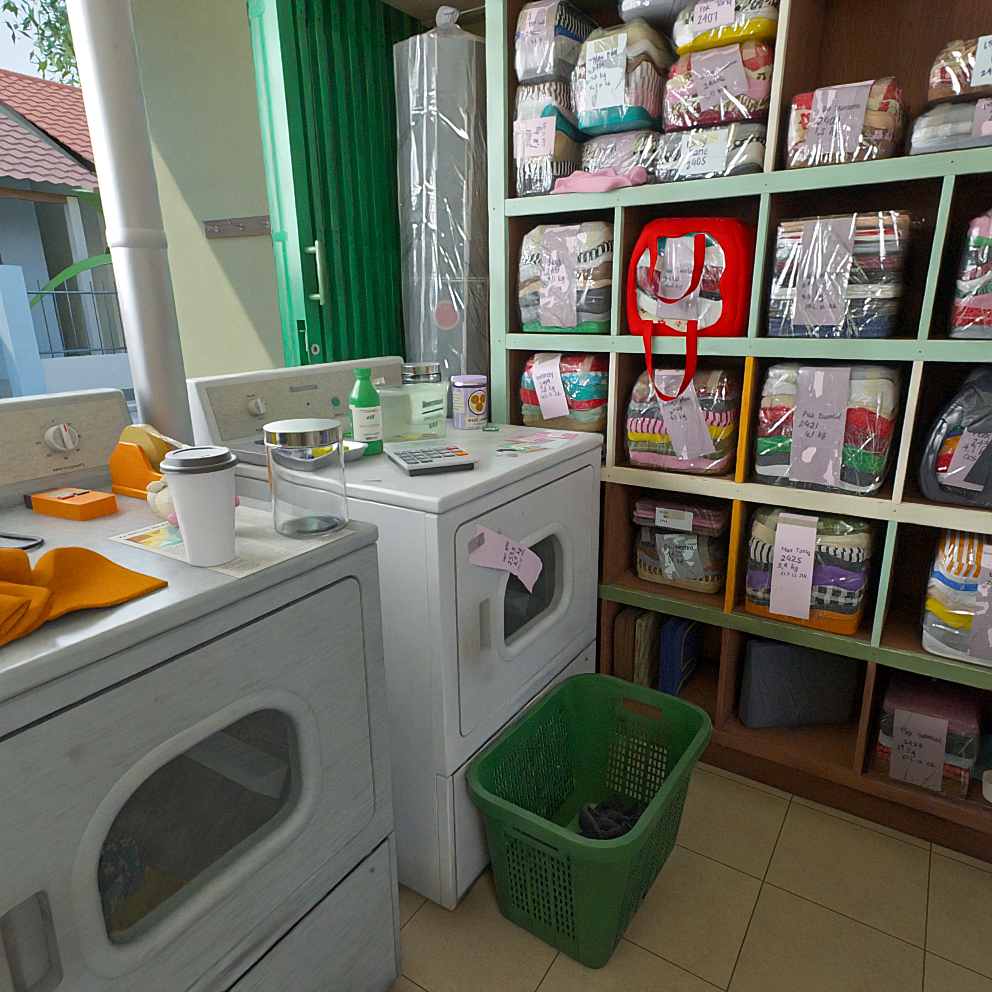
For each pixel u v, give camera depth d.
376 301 2.178
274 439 0.990
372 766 1.185
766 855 1.650
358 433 1.555
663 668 1.968
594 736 1.785
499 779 1.505
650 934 1.453
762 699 1.865
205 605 0.852
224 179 2.925
